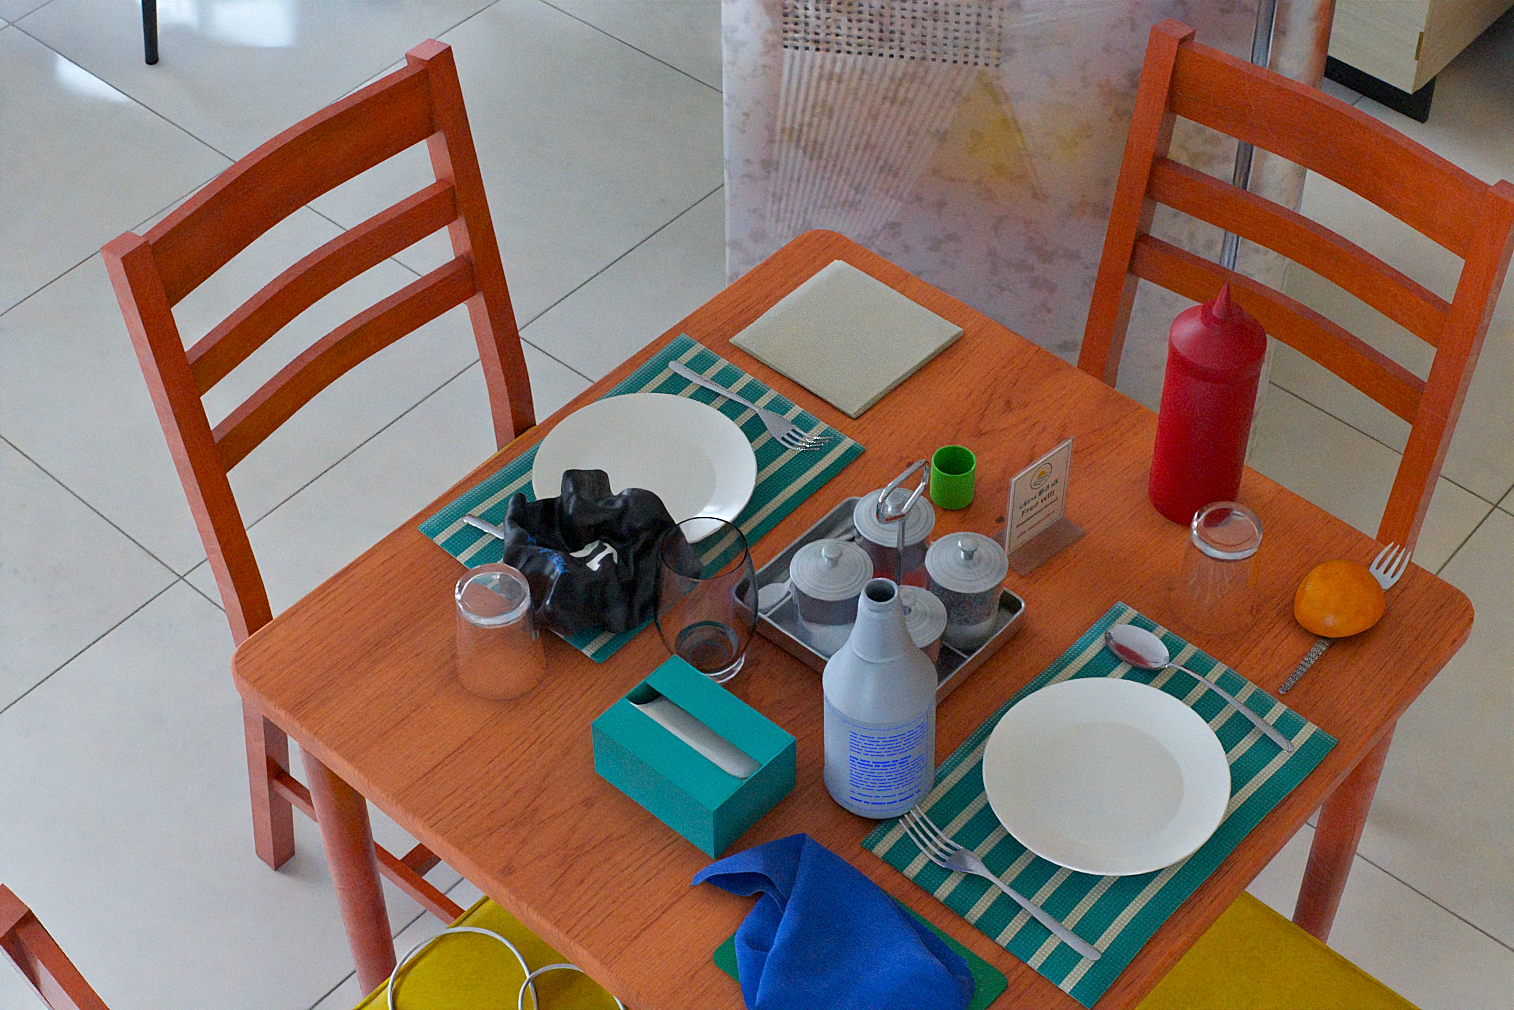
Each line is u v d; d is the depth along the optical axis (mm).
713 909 1821
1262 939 2146
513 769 1913
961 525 2092
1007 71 2585
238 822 2806
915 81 2612
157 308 2162
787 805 1888
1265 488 2121
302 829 2800
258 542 3114
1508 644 2982
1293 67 2528
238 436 2304
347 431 3254
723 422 2147
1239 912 2168
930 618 1910
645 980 1777
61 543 3114
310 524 3136
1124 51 2543
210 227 2195
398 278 3468
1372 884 2735
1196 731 1906
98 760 2868
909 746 1811
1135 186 2438
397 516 3145
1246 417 2011
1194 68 2337
